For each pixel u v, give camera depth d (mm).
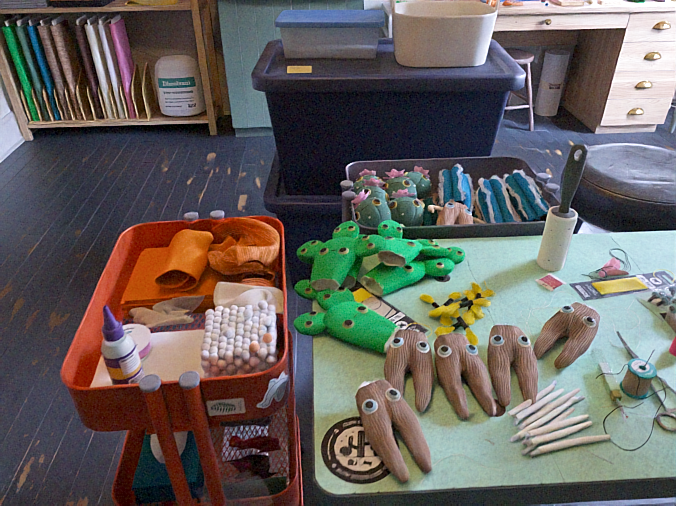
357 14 1808
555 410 676
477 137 1710
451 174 1232
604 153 1322
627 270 935
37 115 3352
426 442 635
